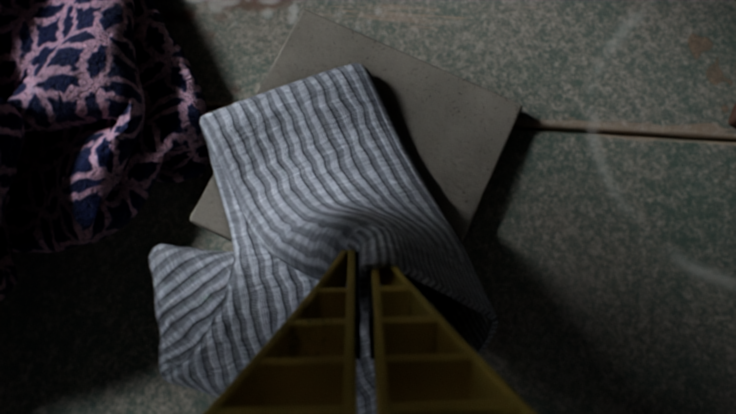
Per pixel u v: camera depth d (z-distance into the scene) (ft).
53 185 0.762
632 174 0.846
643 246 0.825
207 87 0.859
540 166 0.845
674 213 0.835
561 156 0.849
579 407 0.779
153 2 0.850
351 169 0.775
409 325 0.428
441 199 0.798
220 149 0.759
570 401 0.780
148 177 0.767
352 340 0.404
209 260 0.753
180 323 0.751
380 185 0.765
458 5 0.895
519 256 0.818
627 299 0.809
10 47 0.783
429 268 0.555
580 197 0.837
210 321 0.750
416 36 0.883
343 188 0.761
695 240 0.828
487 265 0.815
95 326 0.787
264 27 0.880
